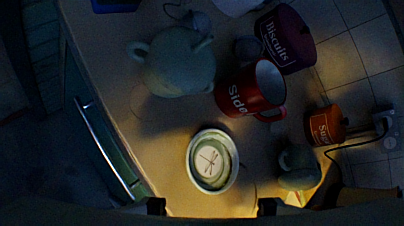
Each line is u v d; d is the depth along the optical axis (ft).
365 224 0.193
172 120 0.969
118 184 2.021
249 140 1.241
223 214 1.007
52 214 0.227
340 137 1.500
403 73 1.354
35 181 2.520
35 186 2.498
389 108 1.491
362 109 1.790
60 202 0.275
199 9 1.260
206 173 0.974
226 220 0.260
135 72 0.912
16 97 2.144
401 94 1.434
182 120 1.000
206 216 0.948
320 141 1.591
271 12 1.465
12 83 1.789
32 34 1.040
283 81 1.064
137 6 0.932
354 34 1.564
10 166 2.316
